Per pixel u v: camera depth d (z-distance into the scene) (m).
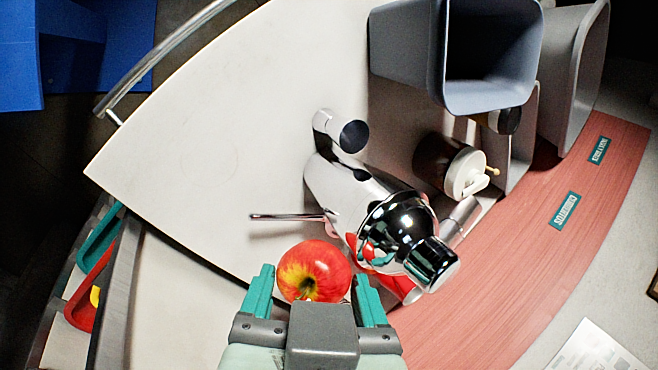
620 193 0.381
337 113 0.309
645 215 0.326
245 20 0.210
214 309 0.296
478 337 0.407
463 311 0.455
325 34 0.253
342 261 0.211
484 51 0.290
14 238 0.730
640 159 0.380
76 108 0.718
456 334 0.433
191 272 0.314
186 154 0.245
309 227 0.377
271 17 0.219
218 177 0.275
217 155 0.263
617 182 0.397
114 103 0.225
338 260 0.208
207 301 0.296
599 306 0.308
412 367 0.434
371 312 0.161
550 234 0.442
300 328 0.100
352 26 0.262
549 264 0.409
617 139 0.443
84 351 0.298
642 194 0.349
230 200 0.295
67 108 0.697
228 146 0.264
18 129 0.608
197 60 0.208
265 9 0.213
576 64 0.303
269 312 0.178
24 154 0.655
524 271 0.433
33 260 0.587
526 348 0.345
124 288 0.176
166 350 0.182
